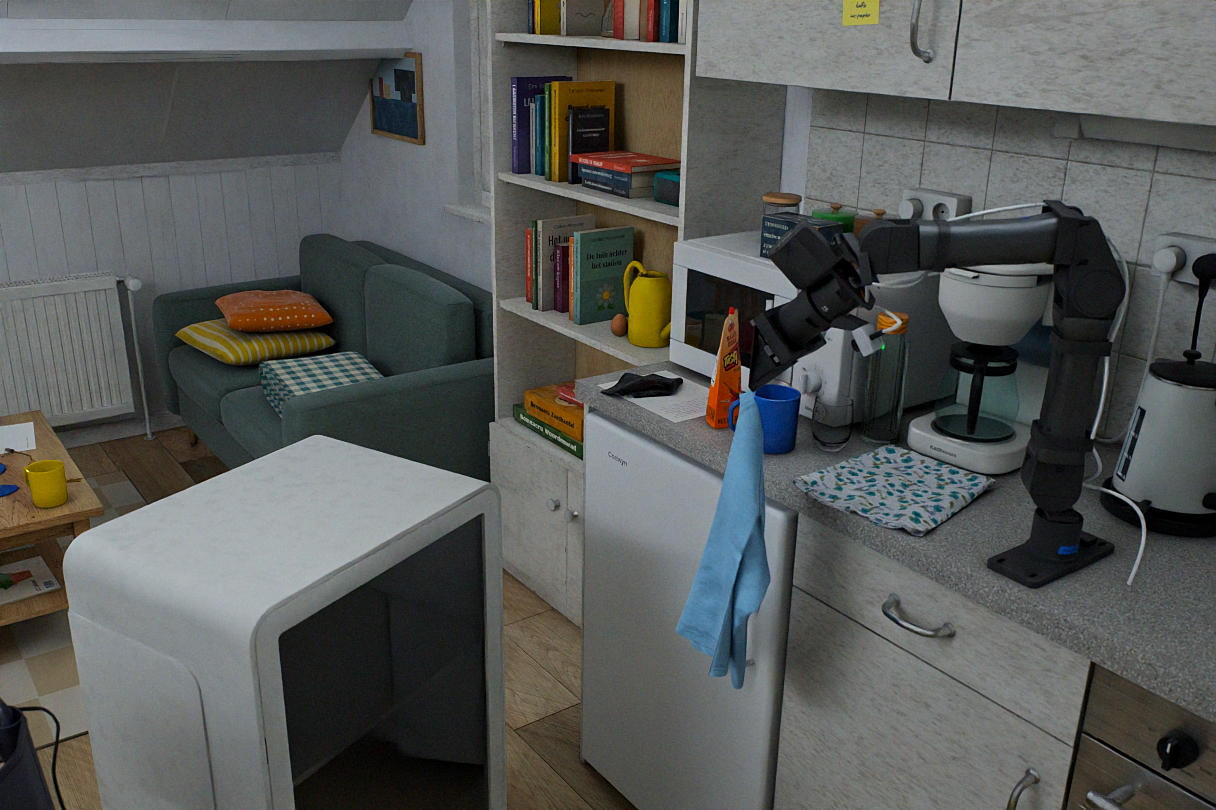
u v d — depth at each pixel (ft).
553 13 8.775
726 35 6.529
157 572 4.747
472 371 10.404
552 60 9.424
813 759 5.873
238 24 11.114
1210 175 5.448
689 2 7.005
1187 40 4.405
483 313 10.822
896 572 5.127
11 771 3.574
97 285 12.651
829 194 7.508
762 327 4.599
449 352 10.649
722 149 7.480
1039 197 6.229
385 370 11.653
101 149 12.325
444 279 11.793
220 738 4.717
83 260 12.836
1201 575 4.702
